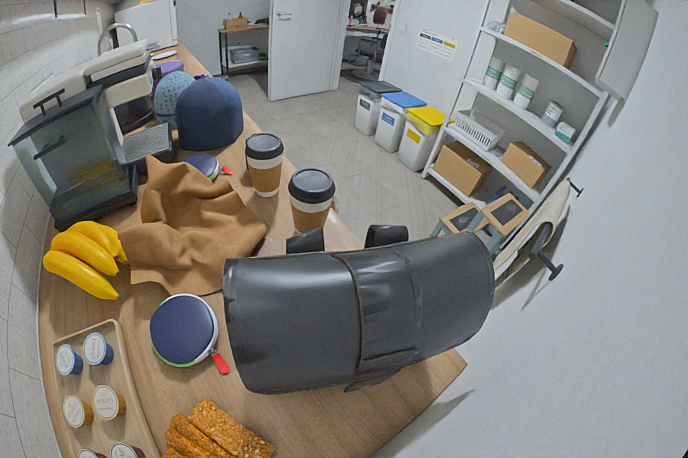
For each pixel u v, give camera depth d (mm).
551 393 94
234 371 261
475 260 194
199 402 225
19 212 226
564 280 221
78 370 185
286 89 2761
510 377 162
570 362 101
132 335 256
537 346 165
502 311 389
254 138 396
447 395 248
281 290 156
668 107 90
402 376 281
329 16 2324
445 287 178
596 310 114
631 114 257
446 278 180
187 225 386
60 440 107
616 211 176
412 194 1926
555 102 1067
